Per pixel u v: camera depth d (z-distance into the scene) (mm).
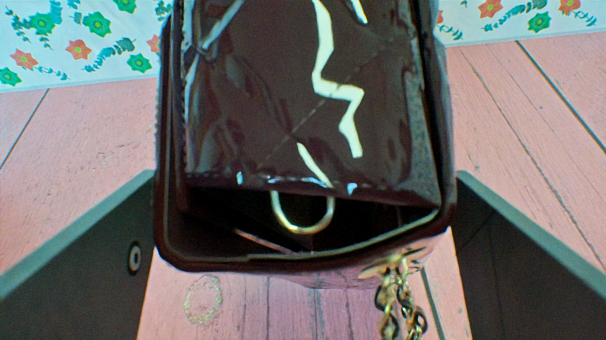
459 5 482
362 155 89
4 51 487
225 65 98
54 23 469
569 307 67
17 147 447
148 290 318
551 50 495
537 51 496
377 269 110
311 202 274
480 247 101
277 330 289
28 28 471
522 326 81
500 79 464
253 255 103
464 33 506
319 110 91
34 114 486
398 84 94
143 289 110
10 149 445
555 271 70
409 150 92
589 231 324
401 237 107
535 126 408
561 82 452
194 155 100
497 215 92
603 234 321
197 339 289
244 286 314
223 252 141
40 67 503
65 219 373
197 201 119
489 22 498
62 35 478
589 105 423
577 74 460
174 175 116
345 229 275
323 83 91
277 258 102
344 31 93
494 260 93
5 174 419
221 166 94
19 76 509
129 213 101
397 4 98
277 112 92
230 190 135
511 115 422
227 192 133
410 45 98
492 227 94
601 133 395
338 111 90
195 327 295
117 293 94
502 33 509
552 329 71
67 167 419
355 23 94
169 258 105
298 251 232
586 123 406
